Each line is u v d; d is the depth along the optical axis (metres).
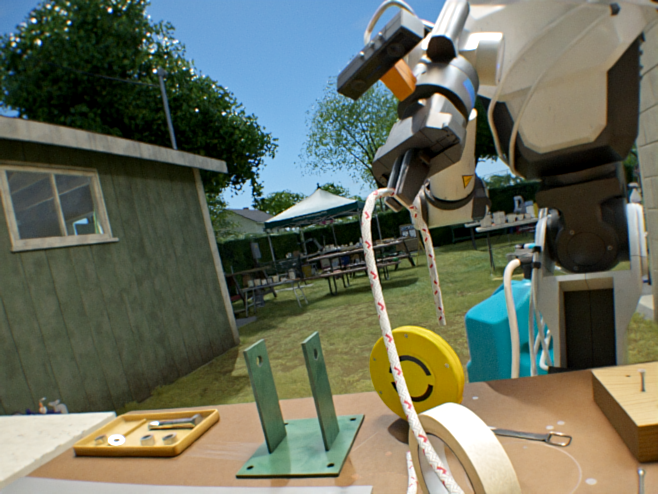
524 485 0.352
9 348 2.305
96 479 0.519
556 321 0.635
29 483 0.526
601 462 0.355
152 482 0.490
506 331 1.617
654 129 2.183
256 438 0.564
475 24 0.550
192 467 0.513
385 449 0.468
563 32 0.495
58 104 6.692
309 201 13.229
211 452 0.547
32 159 2.607
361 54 0.430
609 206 0.643
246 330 5.677
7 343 2.297
